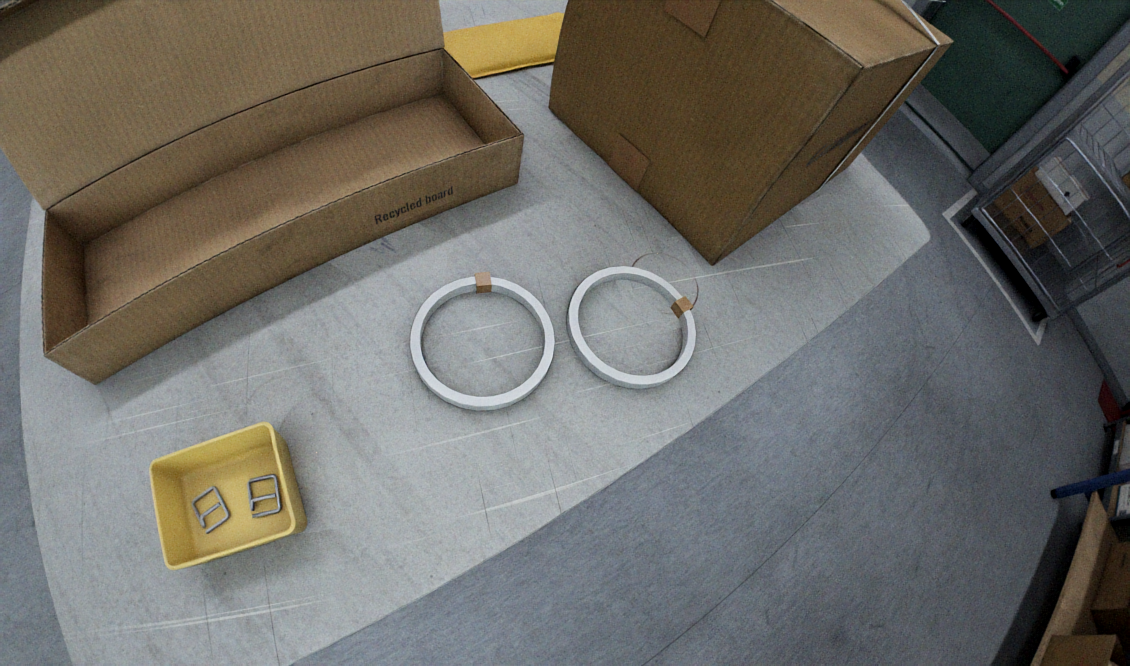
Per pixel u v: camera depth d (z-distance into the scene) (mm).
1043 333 1865
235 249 309
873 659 1013
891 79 330
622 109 445
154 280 347
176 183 378
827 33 255
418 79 476
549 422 369
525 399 374
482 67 546
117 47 253
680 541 1094
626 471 363
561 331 406
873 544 1171
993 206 1987
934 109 2480
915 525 1222
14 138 226
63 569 229
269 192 411
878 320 1567
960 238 2004
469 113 480
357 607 281
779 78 296
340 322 372
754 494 1182
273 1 319
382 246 411
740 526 1136
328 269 391
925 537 1209
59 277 284
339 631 271
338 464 323
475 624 930
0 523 705
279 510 293
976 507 1293
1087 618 929
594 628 969
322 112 435
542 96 551
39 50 204
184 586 256
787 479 1218
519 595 976
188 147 358
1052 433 1552
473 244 430
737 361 427
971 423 1455
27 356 287
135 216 368
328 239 370
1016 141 1959
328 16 360
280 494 301
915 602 1106
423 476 332
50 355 240
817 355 1430
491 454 349
